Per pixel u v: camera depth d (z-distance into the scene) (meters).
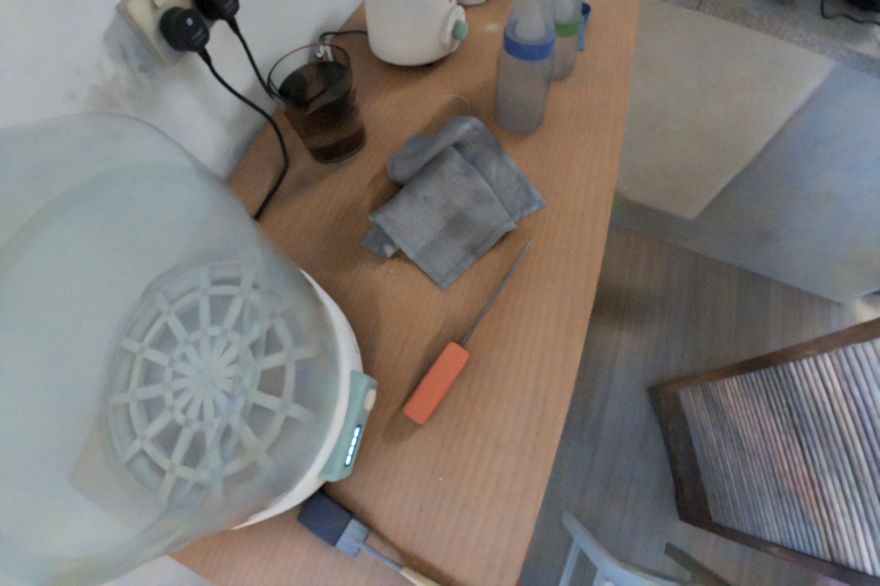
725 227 1.200
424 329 0.379
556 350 0.368
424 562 0.300
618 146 0.460
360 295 0.394
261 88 0.487
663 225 1.324
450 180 0.415
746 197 1.043
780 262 1.236
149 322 0.309
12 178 0.236
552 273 0.398
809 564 0.560
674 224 1.295
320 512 0.309
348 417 0.290
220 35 0.388
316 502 0.312
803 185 0.910
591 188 0.436
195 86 0.384
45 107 0.244
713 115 0.853
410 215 0.403
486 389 0.356
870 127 0.683
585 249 0.407
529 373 0.361
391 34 0.466
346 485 0.326
